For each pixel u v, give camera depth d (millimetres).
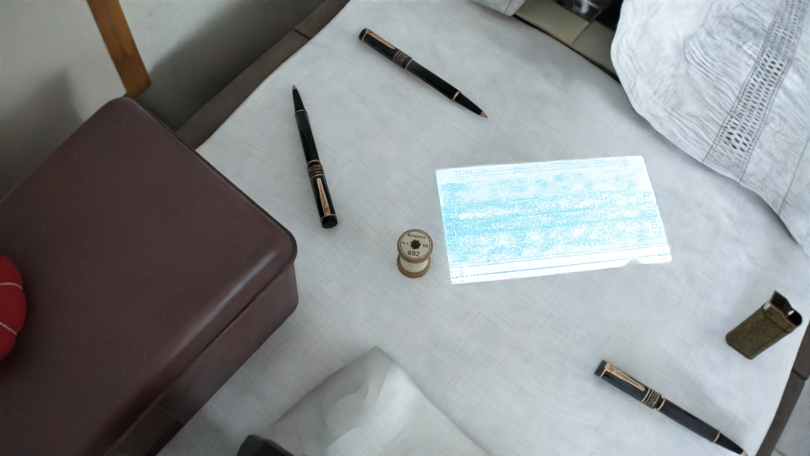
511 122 572
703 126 566
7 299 344
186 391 405
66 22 464
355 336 483
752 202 544
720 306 499
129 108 438
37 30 443
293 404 458
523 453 446
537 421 458
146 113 442
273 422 452
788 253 521
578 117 577
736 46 611
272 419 453
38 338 362
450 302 497
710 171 556
